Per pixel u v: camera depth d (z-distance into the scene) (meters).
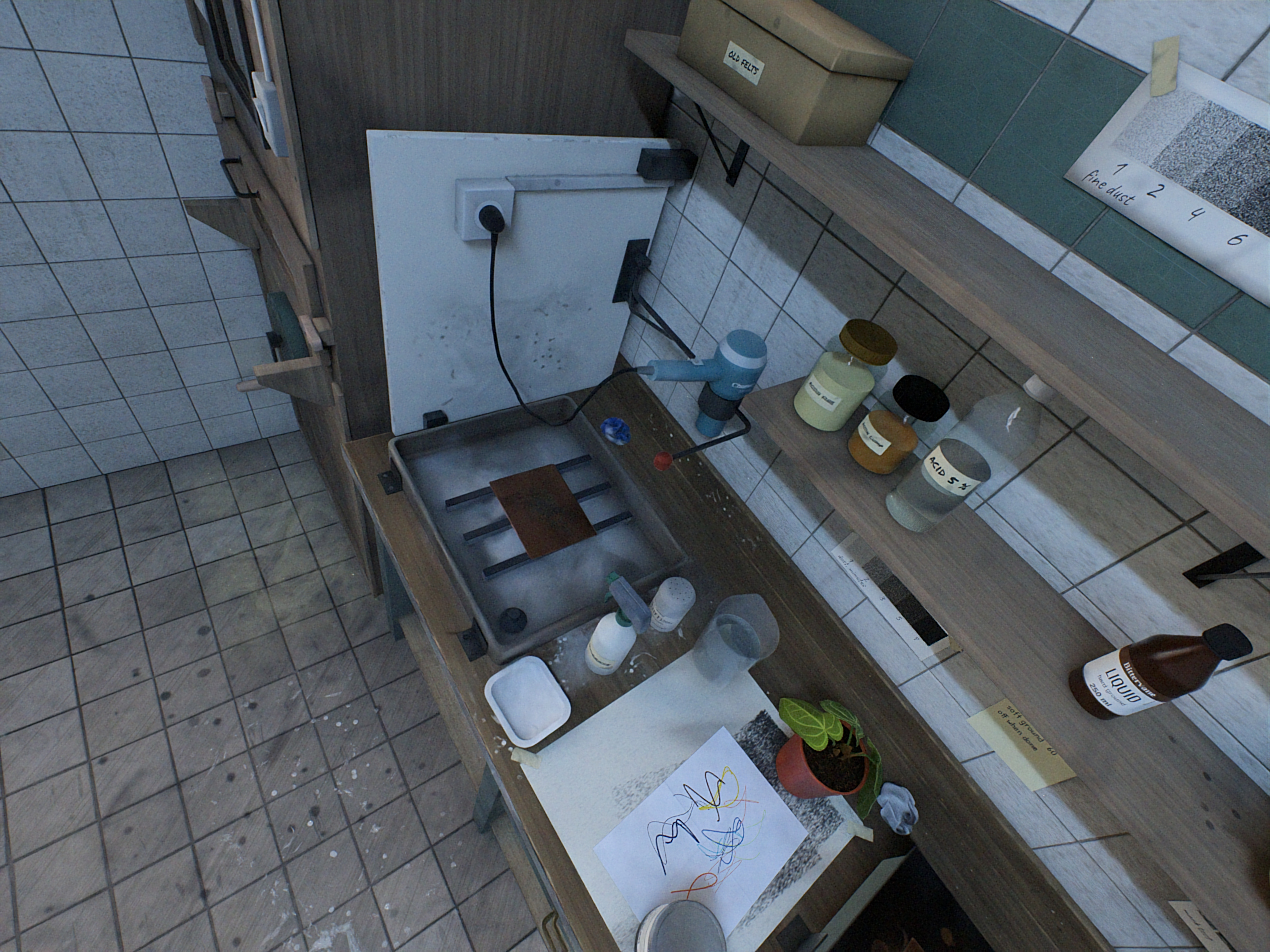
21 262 1.371
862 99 0.719
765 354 0.946
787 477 1.124
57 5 1.114
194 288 1.625
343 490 1.652
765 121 0.735
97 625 1.623
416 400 1.161
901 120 0.764
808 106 0.684
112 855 1.345
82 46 1.171
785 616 1.196
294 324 1.314
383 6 0.719
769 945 0.831
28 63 1.148
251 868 1.398
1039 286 0.641
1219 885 0.579
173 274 1.570
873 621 1.061
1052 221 0.667
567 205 1.014
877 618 1.052
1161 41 0.555
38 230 1.345
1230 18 0.519
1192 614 0.675
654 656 1.060
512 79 0.870
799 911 0.868
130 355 1.665
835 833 0.952
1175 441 0.496
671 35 0.876
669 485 1.334
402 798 1.570
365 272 0.969
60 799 1.380
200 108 1.345
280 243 1.055
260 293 1.738
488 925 1.454
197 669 1.624
